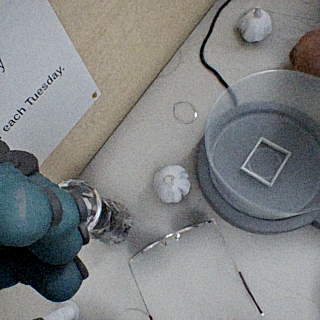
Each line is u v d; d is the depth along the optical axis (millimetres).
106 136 482
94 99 399
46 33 280
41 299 415
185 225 423
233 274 393
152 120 488
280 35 511
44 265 86
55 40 293
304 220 368
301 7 525
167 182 389
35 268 86
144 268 410
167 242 418
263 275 388
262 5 538
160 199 416
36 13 260
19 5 244
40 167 381
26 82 290
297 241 396
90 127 429
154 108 495
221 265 399
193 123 476
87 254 427
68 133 393
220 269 397
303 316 366
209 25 538
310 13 518
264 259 394
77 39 318
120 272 413
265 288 382
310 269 383
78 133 412
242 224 377
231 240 408
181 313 385
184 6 472
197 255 407
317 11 517
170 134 475
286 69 487
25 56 274
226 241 408
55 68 312
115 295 404
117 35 371
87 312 401
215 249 406
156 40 455
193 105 487
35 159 76
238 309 378
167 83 508
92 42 340
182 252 411
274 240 400
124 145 479
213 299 386
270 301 376
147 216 435
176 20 474
